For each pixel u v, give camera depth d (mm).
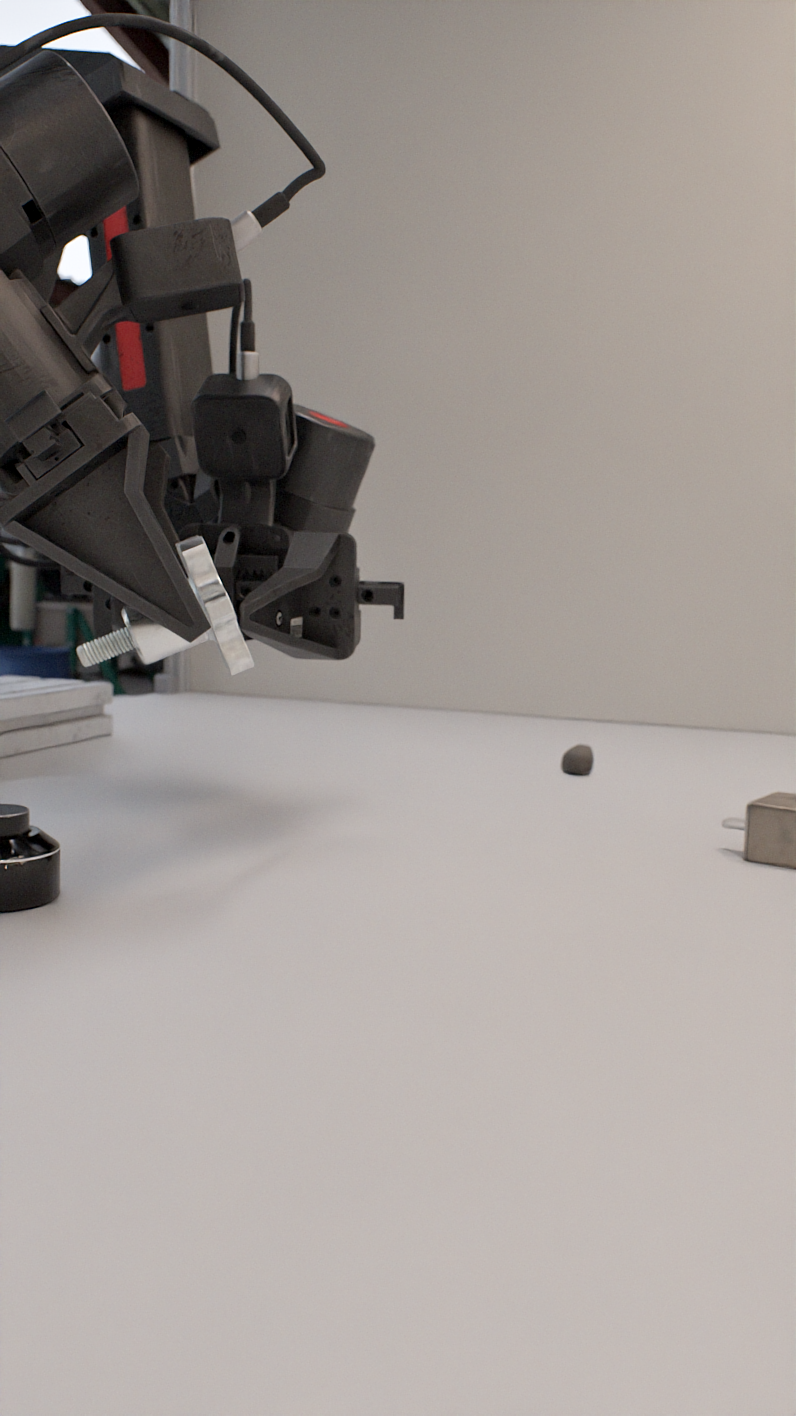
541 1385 228
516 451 1195
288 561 609
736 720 1148
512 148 1171
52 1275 257
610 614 1179
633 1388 228
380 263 1224
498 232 1183
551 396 1179
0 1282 254
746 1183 305
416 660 1249
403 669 1254
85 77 714
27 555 4785
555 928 512
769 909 550
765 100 1093
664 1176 307
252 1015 405
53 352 494
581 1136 327
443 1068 367
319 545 613
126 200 523
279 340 1268
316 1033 391
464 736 1060
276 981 438
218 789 789
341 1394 223
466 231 1193
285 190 516
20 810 525
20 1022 393
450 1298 253
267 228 1261
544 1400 223
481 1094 350
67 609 5535
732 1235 281
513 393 1191
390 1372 230
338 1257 267
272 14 1239
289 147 1246
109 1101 339
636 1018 413
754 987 447
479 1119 335
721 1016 417
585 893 567
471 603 1224
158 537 480
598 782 857
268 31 1242
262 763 892
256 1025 396
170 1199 289
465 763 920
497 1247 273
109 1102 338
